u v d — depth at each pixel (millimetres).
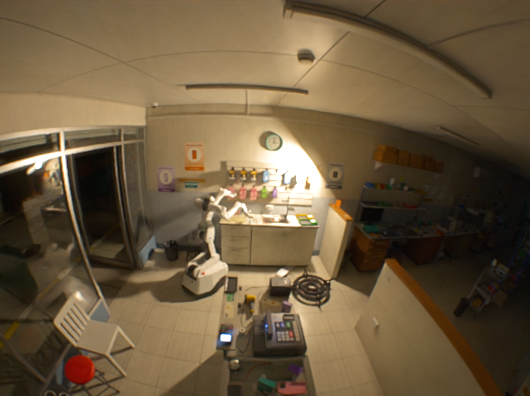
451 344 790
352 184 3501
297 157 3323
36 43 329
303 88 1721
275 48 882
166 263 3431
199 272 2680
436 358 869
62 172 1412
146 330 2028
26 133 878
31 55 387
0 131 606
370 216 3566
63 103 1223
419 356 1052
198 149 3234
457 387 537
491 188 3597
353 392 1368
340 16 467
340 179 3465
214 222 3685
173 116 3004
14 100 656
